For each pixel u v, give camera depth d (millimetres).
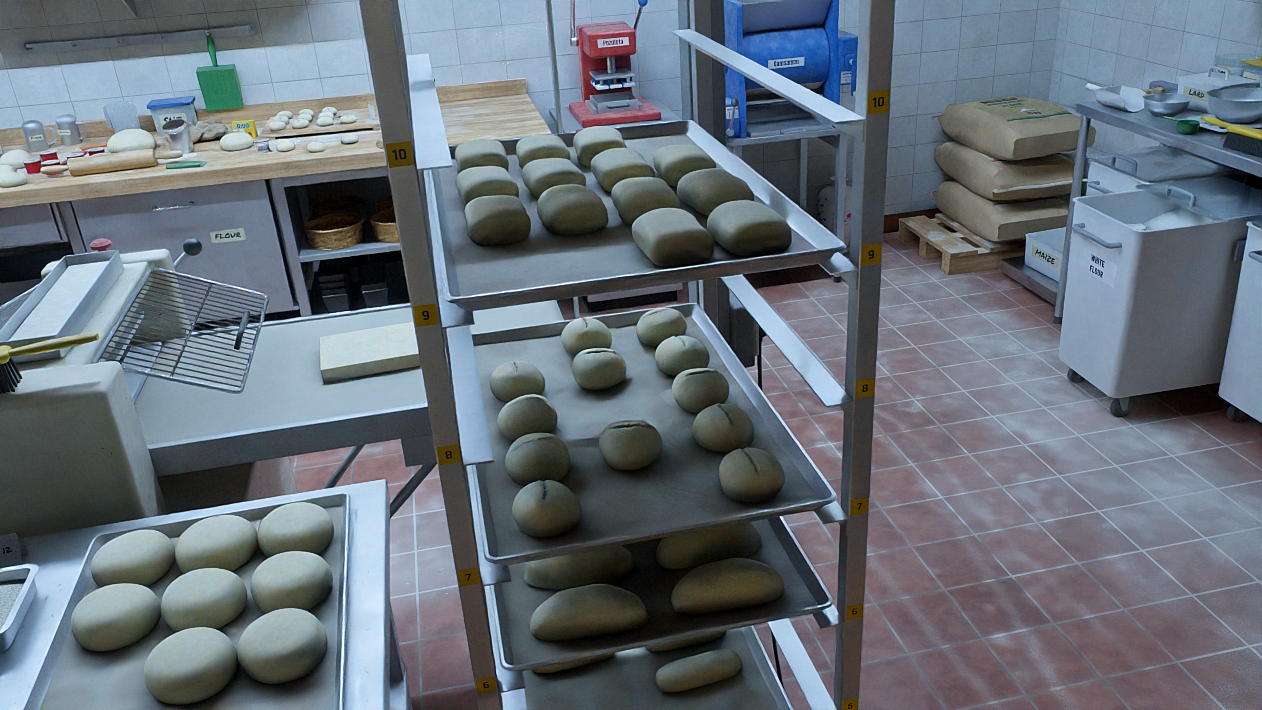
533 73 4564
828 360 4018
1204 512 2994
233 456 1900
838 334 4227
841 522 1162
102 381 1694
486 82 4514
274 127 4052
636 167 1268
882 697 2416
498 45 4481
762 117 4661
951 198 4988
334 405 1976
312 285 4471
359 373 2083
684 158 1274
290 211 4186
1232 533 2897
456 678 2553
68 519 1745
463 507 1028
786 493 1187
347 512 1637
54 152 3859
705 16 1468
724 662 1539
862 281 1018
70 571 1574
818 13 4287
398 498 2038
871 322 1041
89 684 1342
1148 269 3217
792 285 4730
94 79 4193
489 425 1372
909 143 5108
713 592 1216
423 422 1955
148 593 1439
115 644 1388
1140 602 2662
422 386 2028
